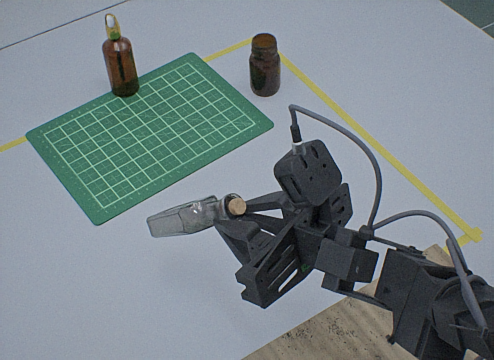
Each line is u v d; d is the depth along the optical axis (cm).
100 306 89.4
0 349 86.1
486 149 104.0
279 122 109.2
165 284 91.1
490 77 113.9
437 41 120.2
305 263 69.5
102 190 101.4
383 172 101.9
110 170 103.8
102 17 128.2
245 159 104.5
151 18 127.4
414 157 103.5
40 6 122.5
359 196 99.2
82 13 127.8
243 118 109.7
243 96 112.9
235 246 73.6
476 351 48.2
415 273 57.6
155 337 86.3
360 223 96.2
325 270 64.6
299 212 71.7
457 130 106.7
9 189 102.6
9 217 99.2
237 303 88.9
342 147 105.3
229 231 71.5
